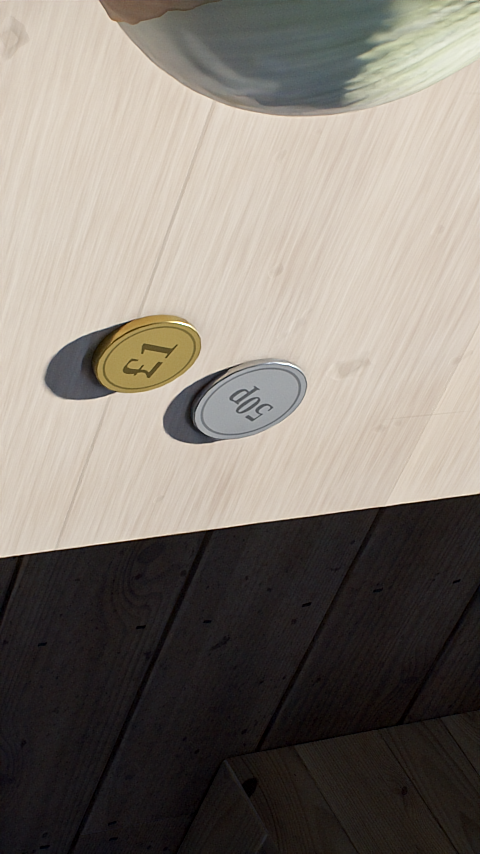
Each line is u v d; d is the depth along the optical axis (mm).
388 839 2158
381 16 285
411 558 2019
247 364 454
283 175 412
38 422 443
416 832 2174
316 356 463
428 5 286
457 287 463
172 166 398
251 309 441
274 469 492
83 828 2200
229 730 2151
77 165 388
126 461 466
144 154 392
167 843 2301
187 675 2029
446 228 445
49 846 2198
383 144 416
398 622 2110
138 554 1830
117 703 2020
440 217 442
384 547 1984
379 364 475
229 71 296
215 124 393
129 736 2080
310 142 408
